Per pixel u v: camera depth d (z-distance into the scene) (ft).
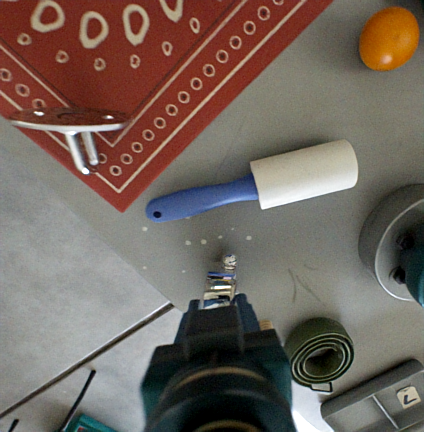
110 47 0.768
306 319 1.249
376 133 0.937
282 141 0.920
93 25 0.743
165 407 0.325
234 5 0.755
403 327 1.332
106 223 0.980
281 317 1.231
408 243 0.901
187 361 0.438
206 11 0.755
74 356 4.307
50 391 4.581
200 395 0.320
